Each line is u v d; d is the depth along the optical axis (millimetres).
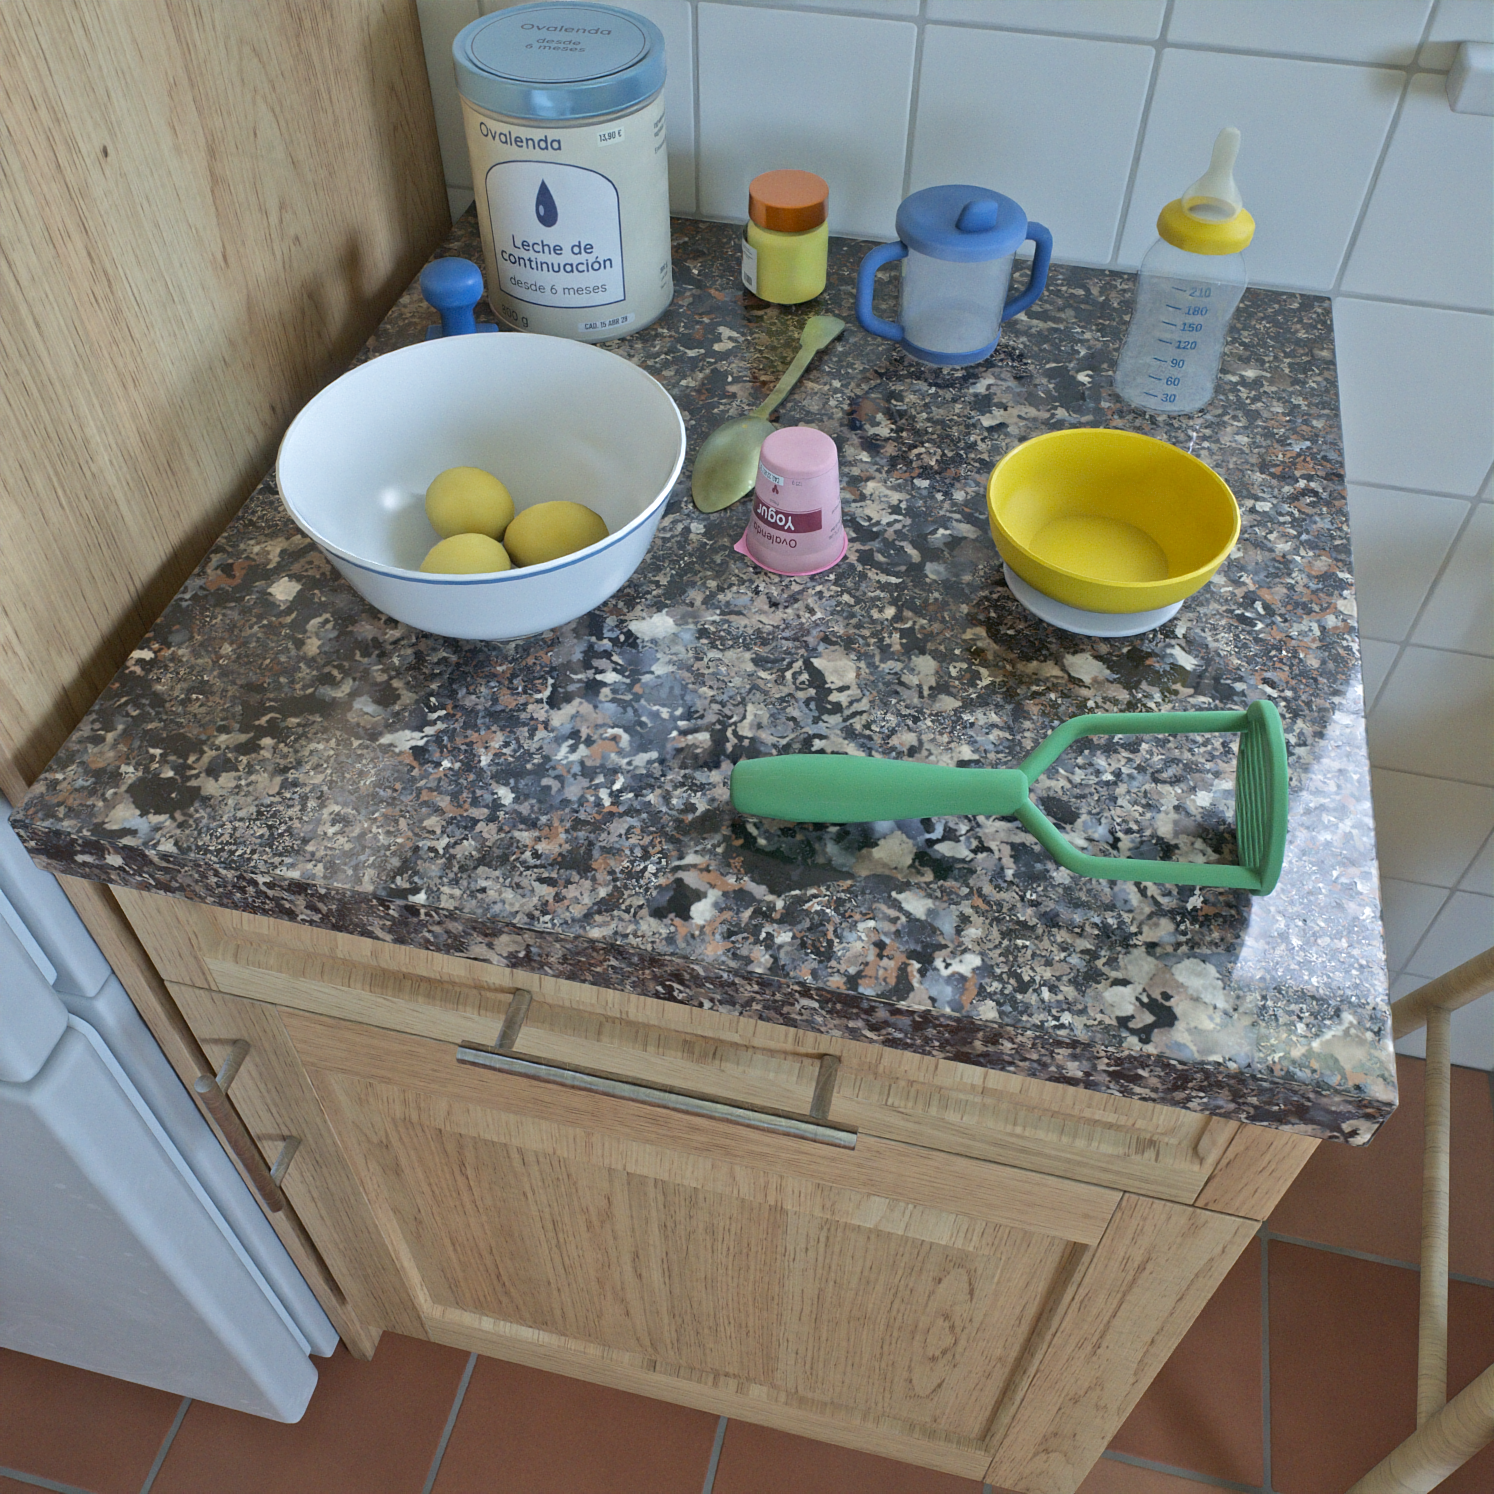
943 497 802
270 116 800
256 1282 1129
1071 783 659
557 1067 677
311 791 653
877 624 731
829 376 883
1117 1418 958
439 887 617
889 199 975
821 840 636
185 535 790
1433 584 1104
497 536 730
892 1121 719
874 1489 1272
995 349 904
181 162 726
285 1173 916
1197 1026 572
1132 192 932
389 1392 1326
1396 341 966
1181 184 921
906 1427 1095
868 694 697
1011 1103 691
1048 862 628
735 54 926
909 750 672
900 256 847
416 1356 1348
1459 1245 1425
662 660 712
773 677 705
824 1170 780
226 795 652
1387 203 900
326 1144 926
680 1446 1295
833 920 606
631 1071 746
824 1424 1123
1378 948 598
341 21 857
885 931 603
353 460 732
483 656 714
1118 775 662
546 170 819
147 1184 924
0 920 732
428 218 1025
